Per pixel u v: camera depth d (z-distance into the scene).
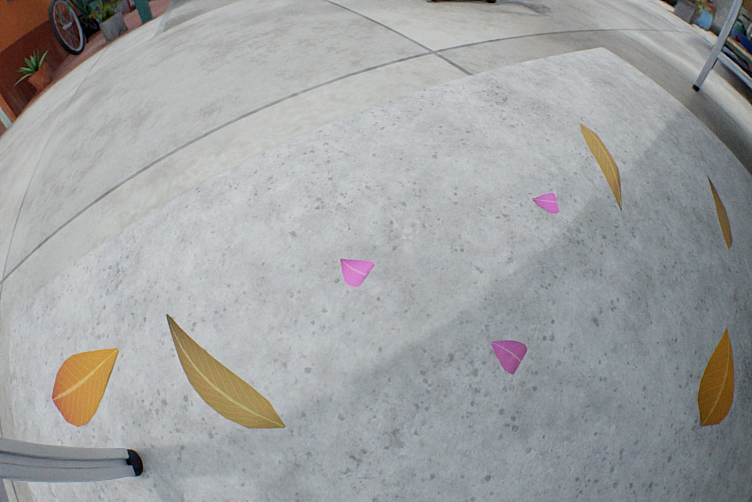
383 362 0.252
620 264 0.297
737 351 0.192
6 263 0.287
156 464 0.170
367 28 0.699
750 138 0.545
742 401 0.146
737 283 0.252
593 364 0.234
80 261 0.302
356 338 0.265
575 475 0.170
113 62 0.876
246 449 0.198
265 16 0.849
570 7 1.058
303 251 0.319
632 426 0.186
